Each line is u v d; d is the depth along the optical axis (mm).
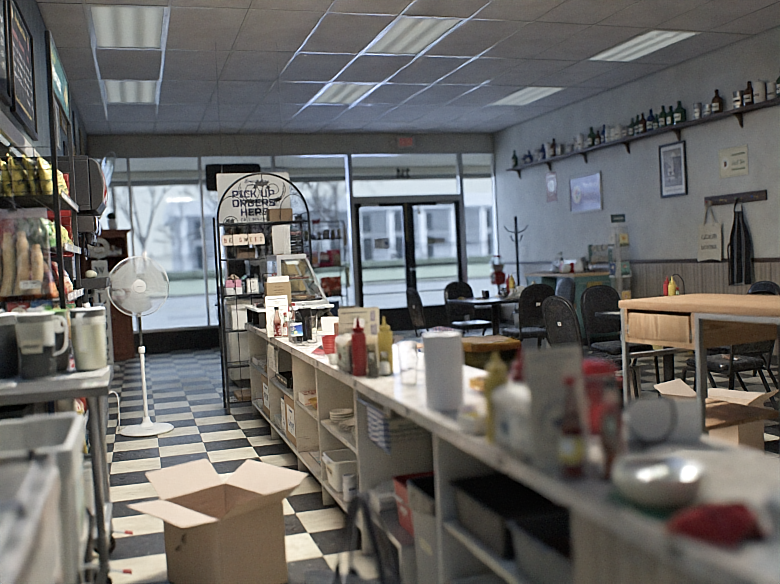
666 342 3339
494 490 2372
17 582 1175
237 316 6495
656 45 7759
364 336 3198
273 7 6038
